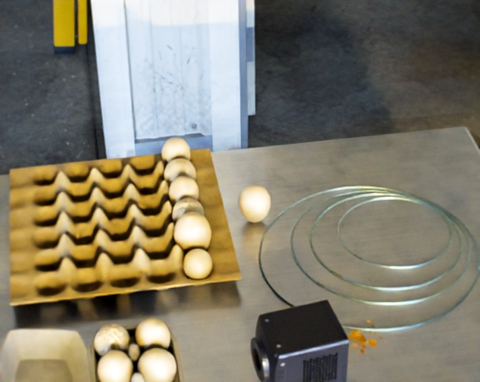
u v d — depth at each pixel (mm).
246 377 1357
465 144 1742
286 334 1306
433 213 1606
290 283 1492
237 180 1676
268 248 1550
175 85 3113
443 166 1697
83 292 1453
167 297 1474
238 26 3010
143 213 1606
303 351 1287
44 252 1515
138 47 3028
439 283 1486
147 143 3187
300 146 1744
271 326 1318
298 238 1567
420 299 1458
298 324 1319
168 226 1526
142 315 1447
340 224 1590
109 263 1479
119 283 1489
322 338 1300
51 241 1556
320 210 1616
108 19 2937
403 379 1349
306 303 1461
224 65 3076
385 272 1506
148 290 1486
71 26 3654
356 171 1690
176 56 3059
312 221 1596
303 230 1580
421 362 1371
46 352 1369
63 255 1509
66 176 1627
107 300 1471
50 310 1457
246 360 1380
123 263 1525
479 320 1428
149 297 1475
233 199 1640
